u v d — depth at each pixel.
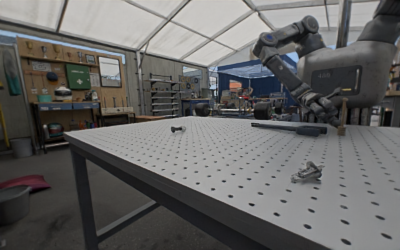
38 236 1.004
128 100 4.338
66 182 1.688
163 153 0.350
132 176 0.334
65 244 0.942
